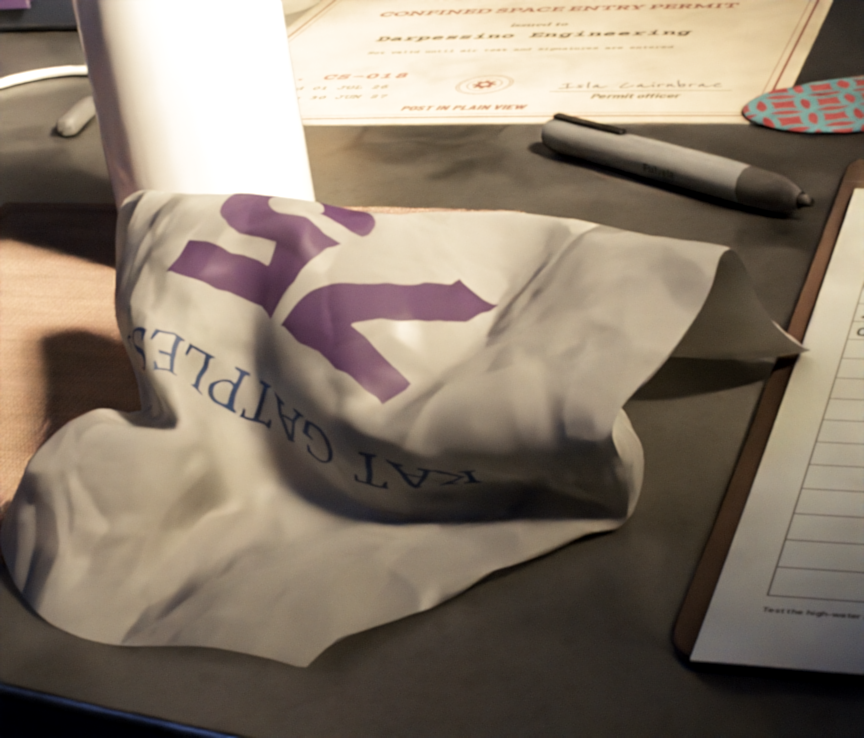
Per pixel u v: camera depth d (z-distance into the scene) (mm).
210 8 620
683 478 500
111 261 691
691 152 677
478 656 441
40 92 920
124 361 609
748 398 535
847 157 692
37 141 848
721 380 547
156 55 624
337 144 783
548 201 692
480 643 445
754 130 730
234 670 449
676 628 434
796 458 492
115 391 590
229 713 434
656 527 480
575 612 451
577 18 900
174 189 646
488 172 728
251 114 641
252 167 648
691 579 457
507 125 775
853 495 472
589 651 436
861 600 431
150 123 636
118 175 658
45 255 706
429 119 793
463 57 867
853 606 429
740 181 654
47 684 454
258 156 648
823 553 451
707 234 645
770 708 406
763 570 448
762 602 436
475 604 461
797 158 697
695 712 409
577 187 701
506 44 876
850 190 655
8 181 803
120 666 457
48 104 899
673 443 518
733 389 541
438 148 761
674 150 681
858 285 579
